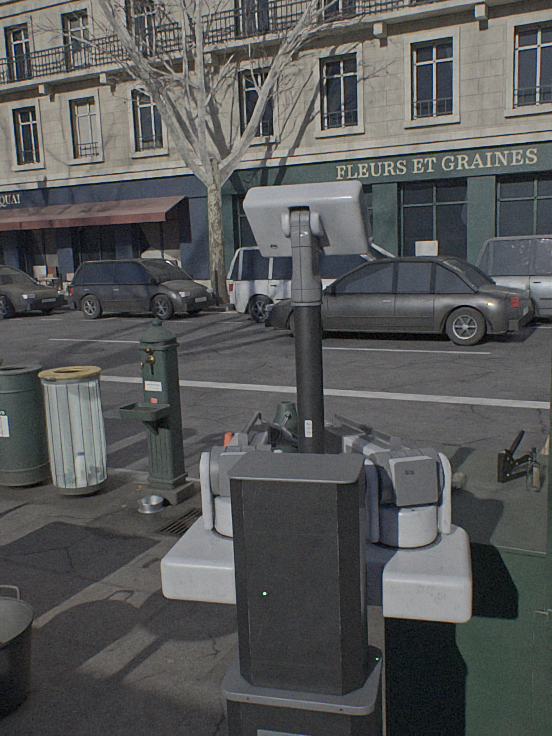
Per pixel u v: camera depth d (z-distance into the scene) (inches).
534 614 66.81
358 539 47.40
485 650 73.62
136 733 100.25
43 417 205.84
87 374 189.49
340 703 47.69
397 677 78.78
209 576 54.56
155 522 176.72
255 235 53.46
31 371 200.11
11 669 104.09
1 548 164.93
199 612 132.57
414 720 78.76
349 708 47.41
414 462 54.05
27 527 176.87
